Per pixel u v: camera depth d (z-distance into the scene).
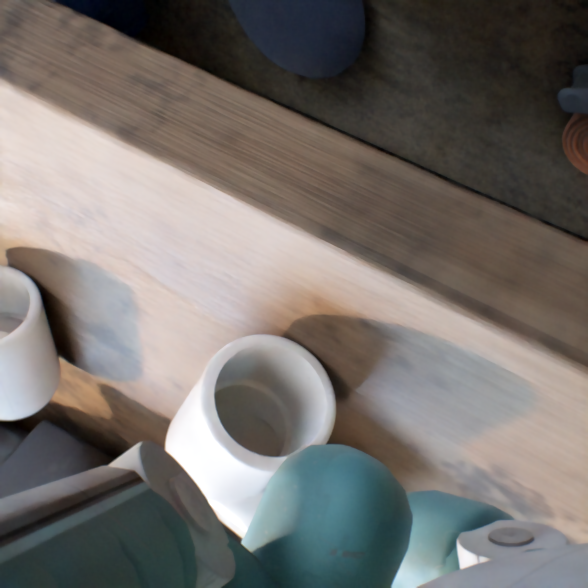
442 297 0.152
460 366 0.164
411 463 0.205
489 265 0.156
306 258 0.166
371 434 0.206
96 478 0.072
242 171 0.168
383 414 0.195
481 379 0.163
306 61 1.078
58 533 0.056
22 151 0.200
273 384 0.209
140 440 0.316
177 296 0.211
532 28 0.890
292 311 0.184
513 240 0.160
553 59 0.902
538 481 0.179
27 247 0.241
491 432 0.175
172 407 0.271
